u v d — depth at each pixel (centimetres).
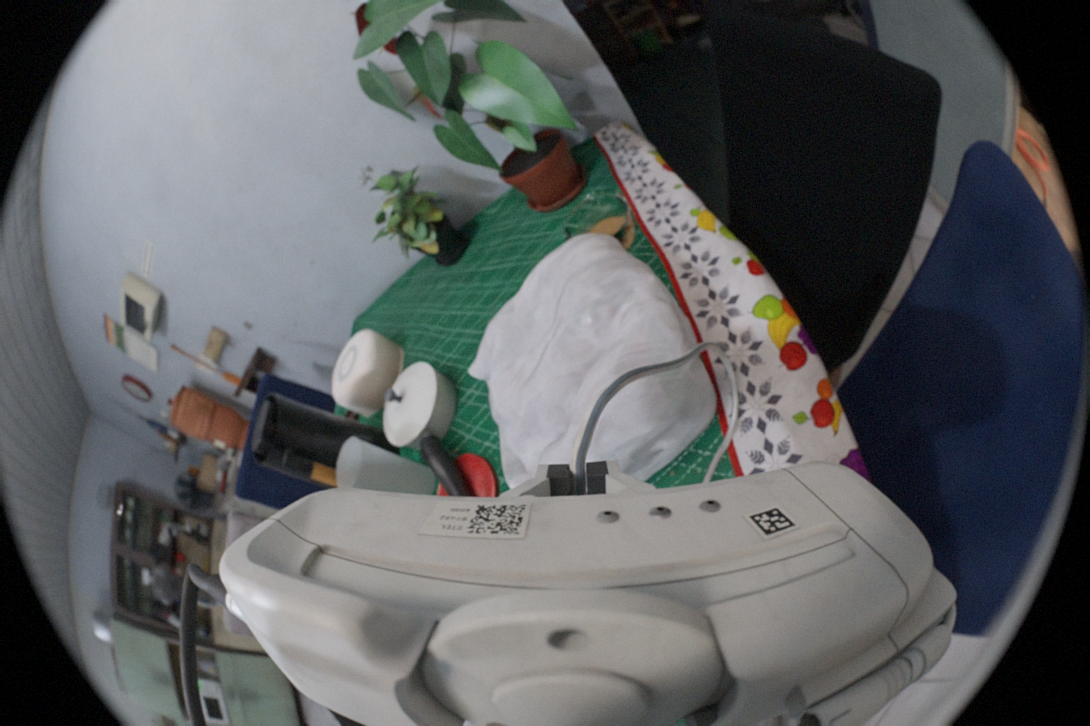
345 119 58.0
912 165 18.1
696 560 6.5
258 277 85.6
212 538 173.7
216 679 97.3
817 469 8.6
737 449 30.3
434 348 68.9
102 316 65.4
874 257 32.4
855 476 7.3
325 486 51.2
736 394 31.6
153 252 61.3
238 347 107.8
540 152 58.5
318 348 118.4
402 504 10.2
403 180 62.0
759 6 132.3
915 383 24.0
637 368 18.7
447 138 52.0
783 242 56.8
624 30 234.8
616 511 9.1
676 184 49.2
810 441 25.7
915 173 18.3
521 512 9.5
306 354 119.8
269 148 56.5
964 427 14.6
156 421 141.5
